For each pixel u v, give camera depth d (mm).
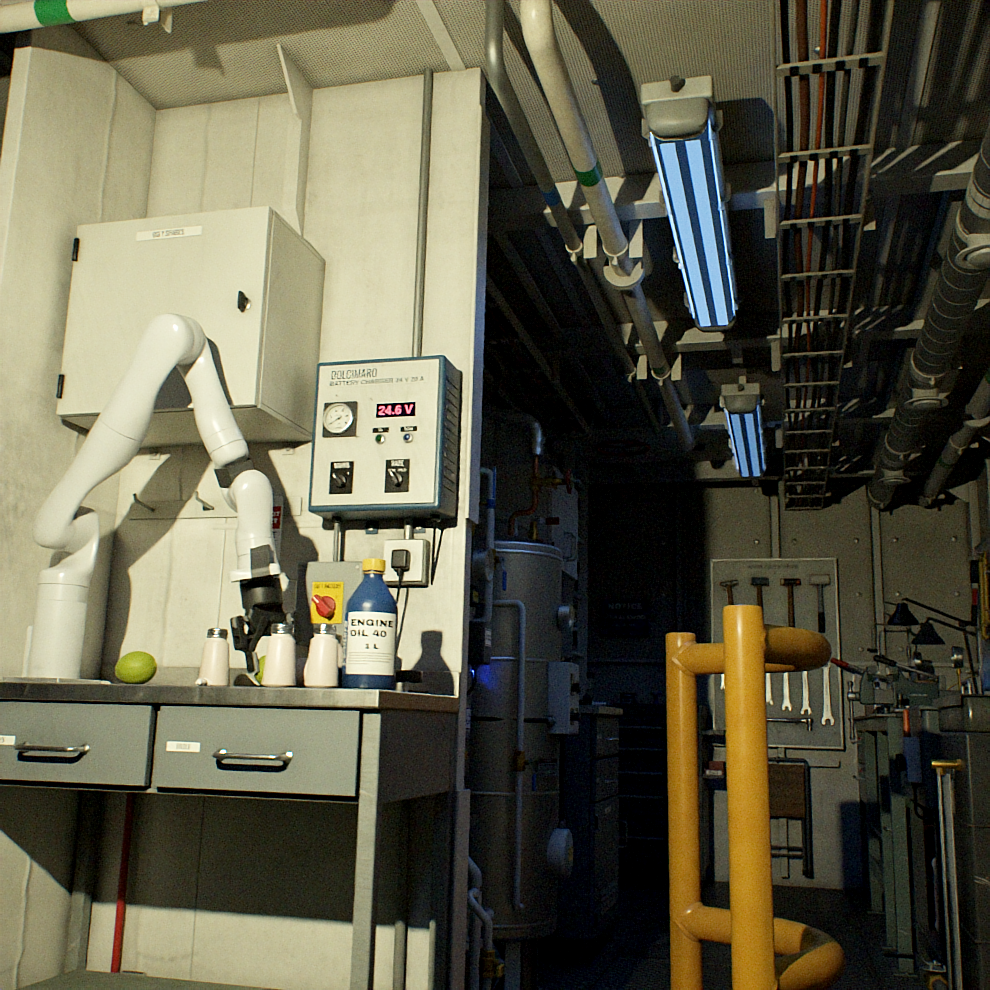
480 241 2380
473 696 3322
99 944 2262
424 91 2456
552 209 2753
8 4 2052
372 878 1707
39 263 2228
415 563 2210
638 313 3374
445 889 2061
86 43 2401
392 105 2496
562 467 5940
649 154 2811
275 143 2558
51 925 2208
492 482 3395
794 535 6283
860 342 4130
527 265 3517
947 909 2634
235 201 2554
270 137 2566
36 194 2225
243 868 2214
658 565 6452
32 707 1917
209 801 2263
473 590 3241
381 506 2174
